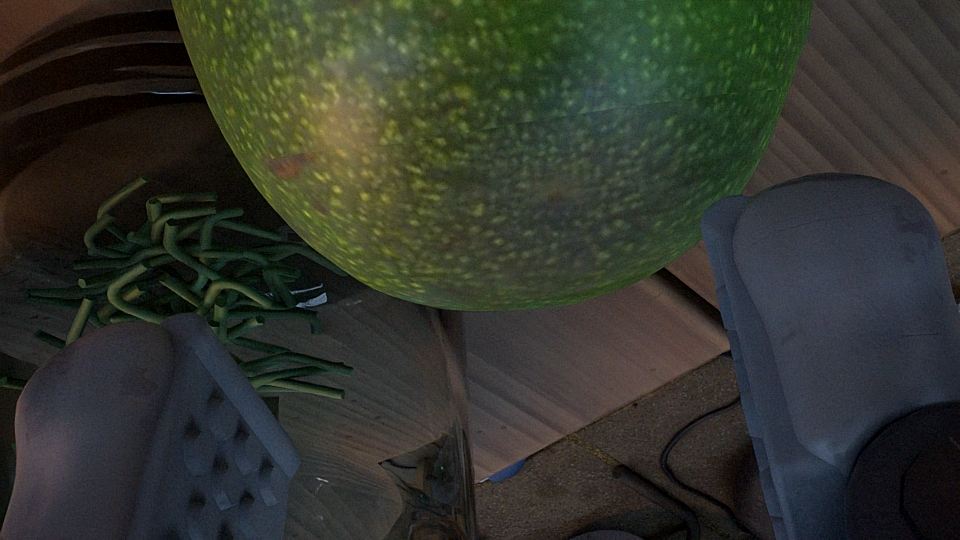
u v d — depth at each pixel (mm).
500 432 272
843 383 70
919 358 71
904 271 75
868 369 71
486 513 1753
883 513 65
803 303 75
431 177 112
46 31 193
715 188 122
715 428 1642
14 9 190
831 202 79
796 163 222
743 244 79
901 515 64
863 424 68
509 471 1615
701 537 1830
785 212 79
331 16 107
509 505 1743
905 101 213
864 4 198
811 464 69
